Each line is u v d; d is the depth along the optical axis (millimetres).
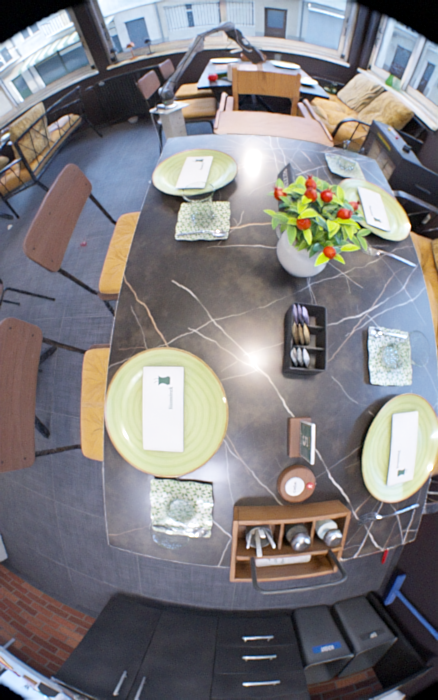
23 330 472
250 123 553
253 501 385
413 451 355
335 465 384
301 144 512
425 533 733
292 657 478
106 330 1240
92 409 679
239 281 446
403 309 417
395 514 342
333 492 376
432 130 464
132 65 878
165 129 929
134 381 420
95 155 1564
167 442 395
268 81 511
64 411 1189
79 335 1249
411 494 333
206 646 604
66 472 1135
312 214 254
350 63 629
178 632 697
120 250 759
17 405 455
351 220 250
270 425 404
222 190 487
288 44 639
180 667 434
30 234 434
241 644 621
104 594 985
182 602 968
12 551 1045
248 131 543
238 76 500
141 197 1383
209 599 966
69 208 549
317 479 383
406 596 594
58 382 1217
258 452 398
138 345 439
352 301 427
